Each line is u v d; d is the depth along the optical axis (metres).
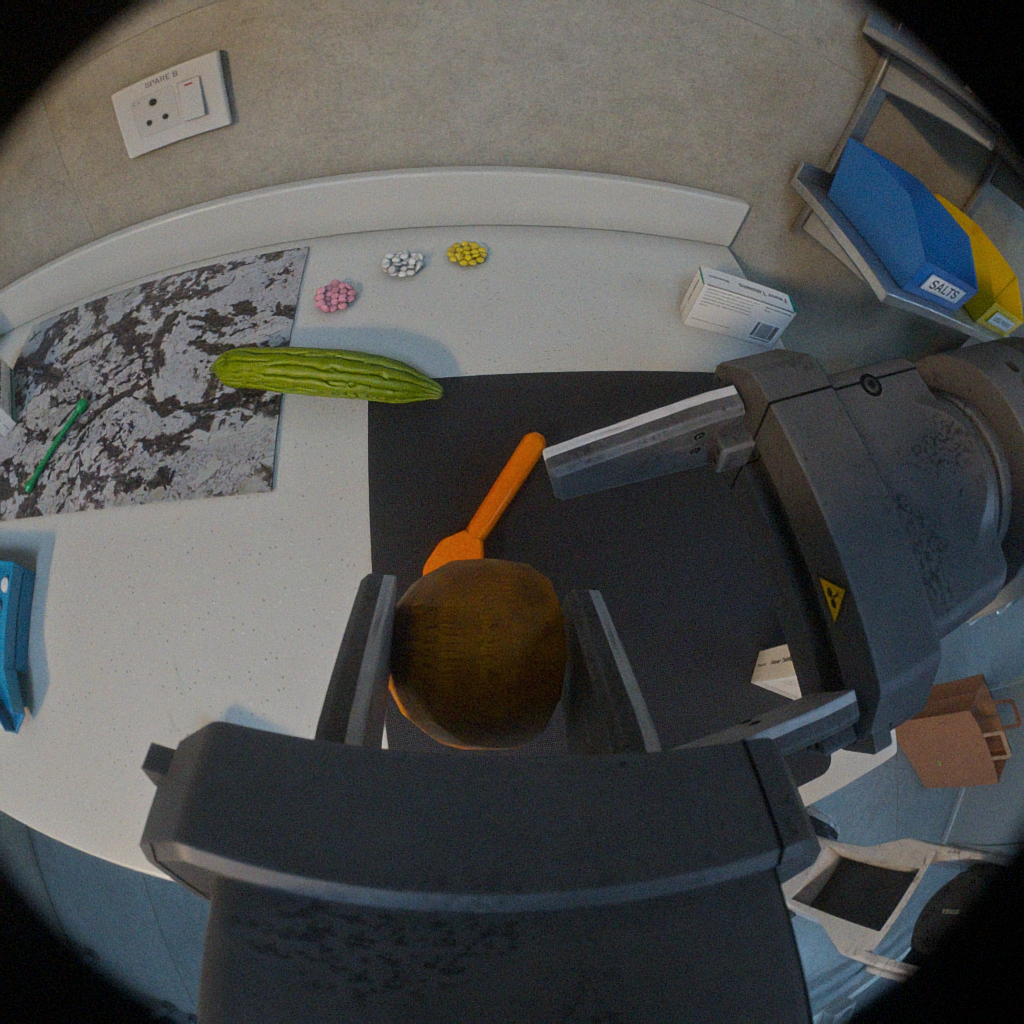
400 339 0.389
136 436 0.329
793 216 0.465
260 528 0.316
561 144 0.390
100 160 0.260
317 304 0.388
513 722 0.110
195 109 0.255
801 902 0.363
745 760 0.065
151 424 0.334
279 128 0.319
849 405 0.111
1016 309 0.333
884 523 0.095
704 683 0.301
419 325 0.397
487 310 0.411
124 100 0.208
